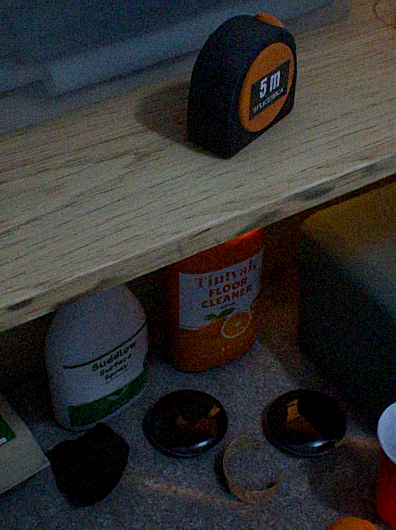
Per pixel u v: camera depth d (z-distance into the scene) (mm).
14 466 773
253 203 490
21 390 903
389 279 784
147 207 486
